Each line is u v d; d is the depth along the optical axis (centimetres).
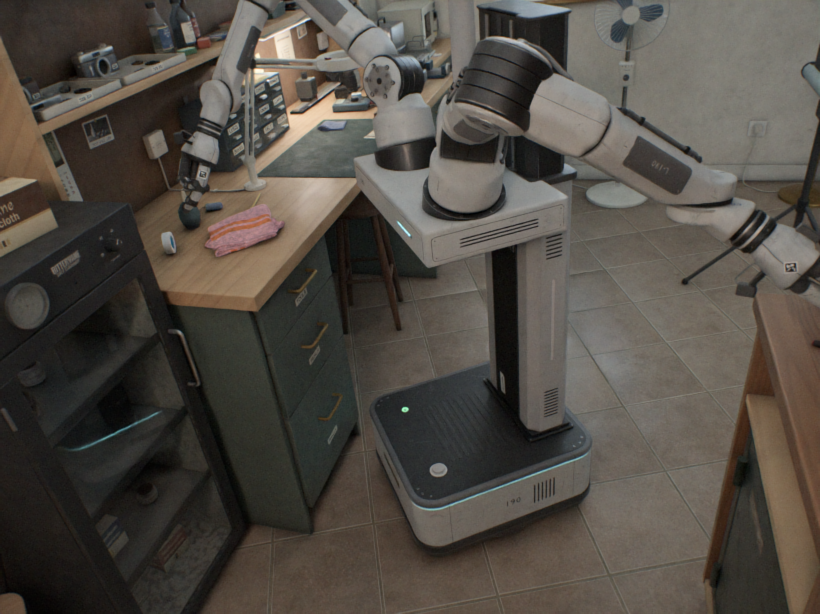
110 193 186.0
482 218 127.3
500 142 115.9
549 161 141.1
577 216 354.7
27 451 117.8
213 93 161.3
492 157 118.0
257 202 192.9
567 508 187.0
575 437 180.1
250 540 194.7
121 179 189.7
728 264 296.6
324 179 203.2
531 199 132.1
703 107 356.6
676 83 354.0
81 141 174.8
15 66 154.7
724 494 143.4
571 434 181.2
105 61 173.7
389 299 272.9
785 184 360.1
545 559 178.6
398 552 185.5
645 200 361.1
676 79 352.9
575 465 177.3
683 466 200.9
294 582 180.9
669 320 265.3
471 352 261.3
